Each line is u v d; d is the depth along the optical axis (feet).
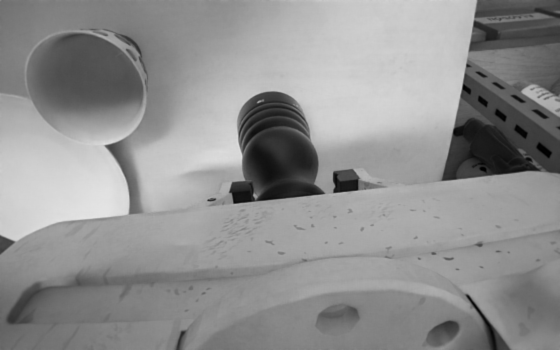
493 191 0.301
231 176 0.974
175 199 1.002
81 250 0.269
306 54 0.758
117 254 0.259
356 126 0.919
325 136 0.927
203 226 0.294
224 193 0.447
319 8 0.687
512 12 2.599
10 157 0.781
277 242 0.258
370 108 0.884
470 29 0.755
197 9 0.651
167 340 0.167
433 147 1.011
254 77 0.779
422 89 0.863
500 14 2.566
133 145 0.851
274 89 0.809
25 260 0.258
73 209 0.939
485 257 0.219
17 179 0.831
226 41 0.709
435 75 0.837
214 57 0.730
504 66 1.600
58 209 0.930
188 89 0.773
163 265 0.240
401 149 0.999
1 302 0.203
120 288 0.228
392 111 0.900
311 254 0.238
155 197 0.984
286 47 0.740
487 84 1.201
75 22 0.617
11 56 0.634
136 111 0.606
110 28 0.642
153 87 0.753
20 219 0.916
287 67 0.774
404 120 0.926
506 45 1.552
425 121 0.938
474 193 0.302
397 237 0.246
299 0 0.669
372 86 0.839
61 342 0.166
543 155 0.955
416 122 0.936
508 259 0.213
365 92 0.849
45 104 0.535
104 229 0.305
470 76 1.271
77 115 0.602
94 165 0.838
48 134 0.756
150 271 0.234
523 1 2.637
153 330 0.175
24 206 0.899
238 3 0.656
